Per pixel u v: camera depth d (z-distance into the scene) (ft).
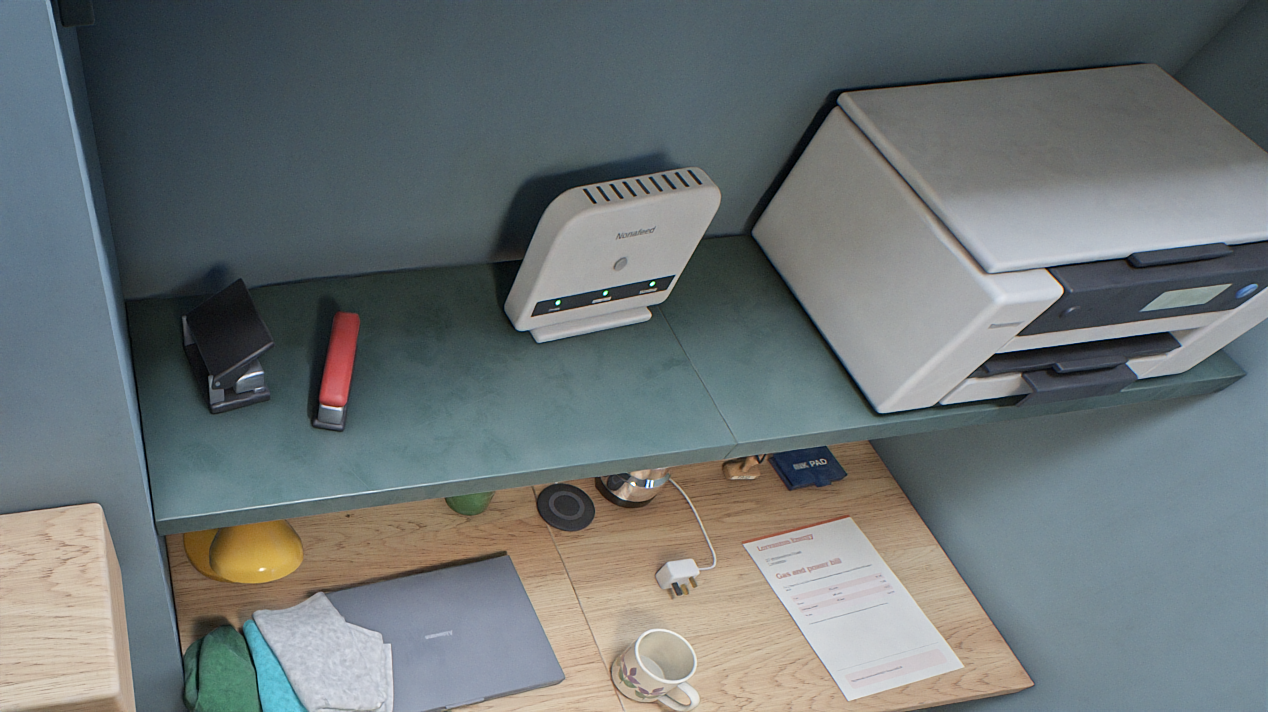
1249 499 2.767
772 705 3.502
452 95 2.425
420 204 2.757
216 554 2.820
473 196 2.764
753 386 2.669
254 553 2.735
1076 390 2.493
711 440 2.556
